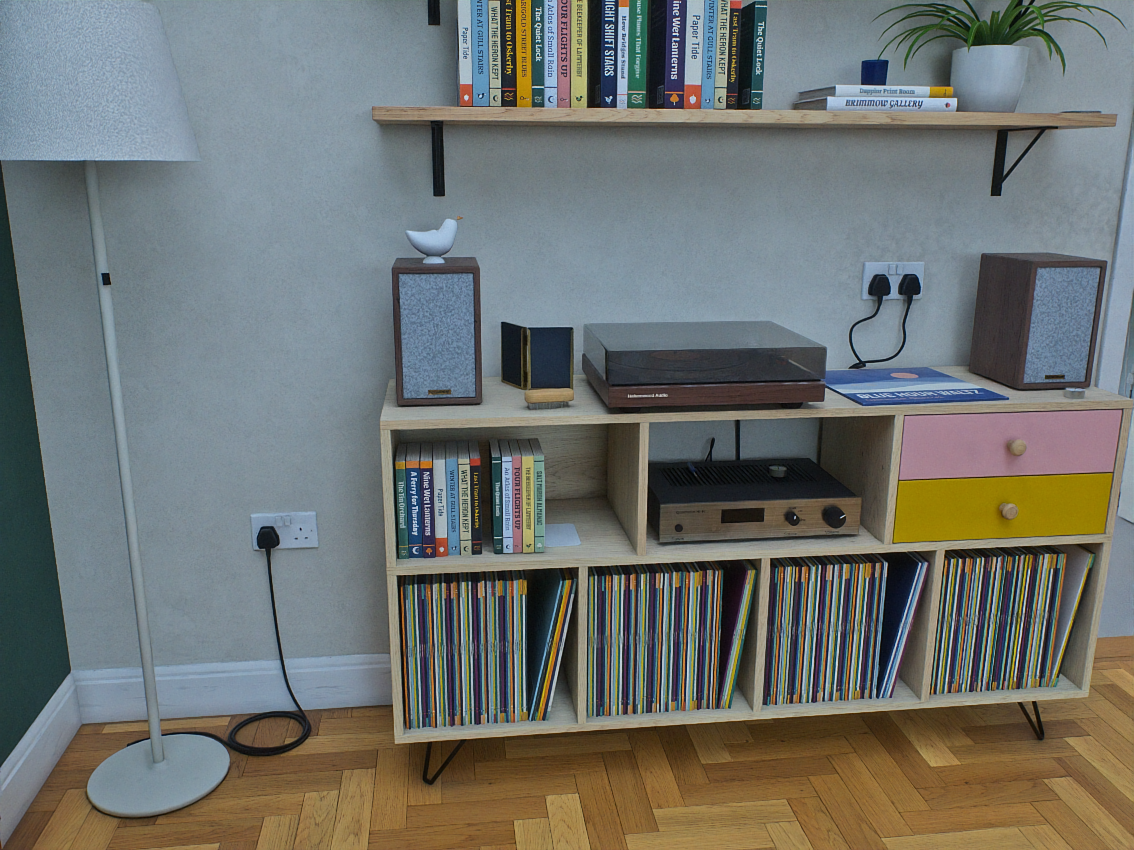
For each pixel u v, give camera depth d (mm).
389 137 2051
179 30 1951
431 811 1972
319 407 2175
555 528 2077
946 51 2150
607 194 2136
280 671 2309
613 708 2040
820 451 2351
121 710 2282
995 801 2009
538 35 1853
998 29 2018
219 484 2190
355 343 2149
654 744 2203
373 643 2332
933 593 2041
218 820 1943
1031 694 2135
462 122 1926
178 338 2100
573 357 2030
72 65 1579
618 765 2126
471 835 1902
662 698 2048
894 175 2205
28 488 2055
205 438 2160
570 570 1999
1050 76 2193
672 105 1916
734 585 2057
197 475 2179
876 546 1997
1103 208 2286
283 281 2097
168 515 2193
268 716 2304
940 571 2030
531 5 1844
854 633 2065
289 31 1976
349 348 2150
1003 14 1995
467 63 1853
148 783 2021
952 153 2209
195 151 1773
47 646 2128
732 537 1996
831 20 2103
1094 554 2089
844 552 1991
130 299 2067
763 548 1976
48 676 2129
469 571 1900
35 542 2082
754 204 2182
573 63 1877
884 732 2253
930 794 2031
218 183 2032
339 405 2179
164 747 2150
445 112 1844
